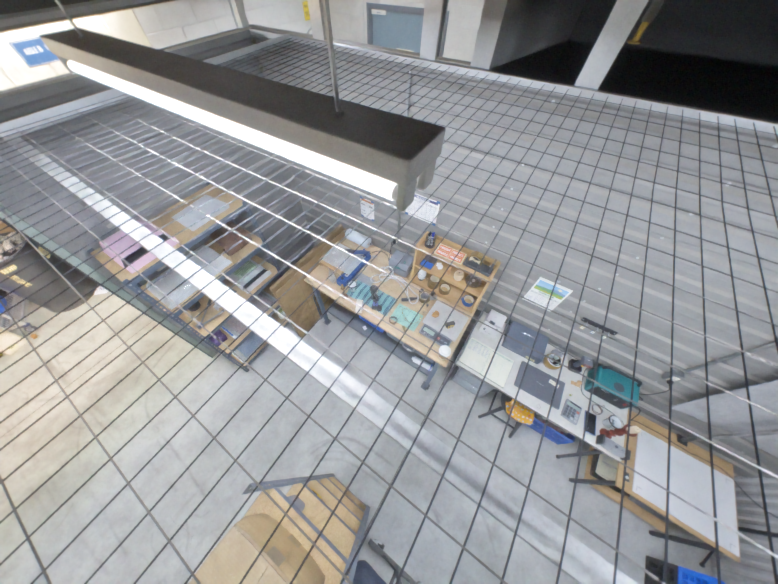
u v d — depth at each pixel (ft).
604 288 5.416
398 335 7.053
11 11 17.710
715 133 3.274
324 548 2.908
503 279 6.809
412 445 1.235
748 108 8.511
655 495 5.774
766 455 5.947
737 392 5.066
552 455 7.887
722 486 5.844
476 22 10.770
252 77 1.673
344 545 3.910
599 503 7.232
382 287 7.977
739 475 6.893
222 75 1.704
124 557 6.783
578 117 3.848
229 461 7.943
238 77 1.677
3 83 7.122
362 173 1.355
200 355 9.903
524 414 7.079
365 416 1.320
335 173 1.426
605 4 8.702
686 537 6.814
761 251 3.718
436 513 7.169
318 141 1.300
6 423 8.666
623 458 5.720
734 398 5.206
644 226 4.298
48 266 10.037
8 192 4.284
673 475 5.972
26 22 3.915
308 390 9.097
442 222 6.668
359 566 5.127
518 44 4.910
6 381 9.467
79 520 7.220
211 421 8.588
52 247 5.002
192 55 5.423
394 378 9.282
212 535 6.994
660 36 8.523
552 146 4.280
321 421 8.529
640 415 6.715
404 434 1.328
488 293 7.491
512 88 4.060
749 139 3.160
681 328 5.085
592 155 4.080
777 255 3.655
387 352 9.840
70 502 7.449
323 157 1.449
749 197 3.444
